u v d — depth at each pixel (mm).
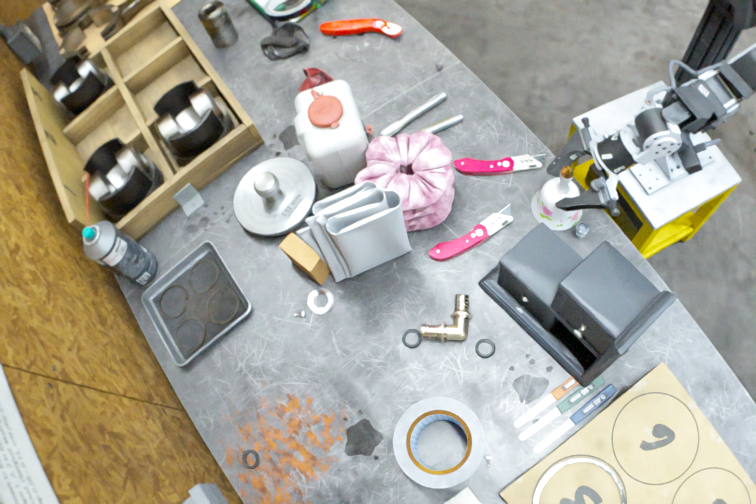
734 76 828
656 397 897
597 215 973
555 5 2064
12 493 387
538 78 2005
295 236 900
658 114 749
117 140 879
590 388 925
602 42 2034
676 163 1426
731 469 878
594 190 841
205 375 940
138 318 957
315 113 807
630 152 789
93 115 973
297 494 910
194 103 882
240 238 975
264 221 944
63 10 1046
